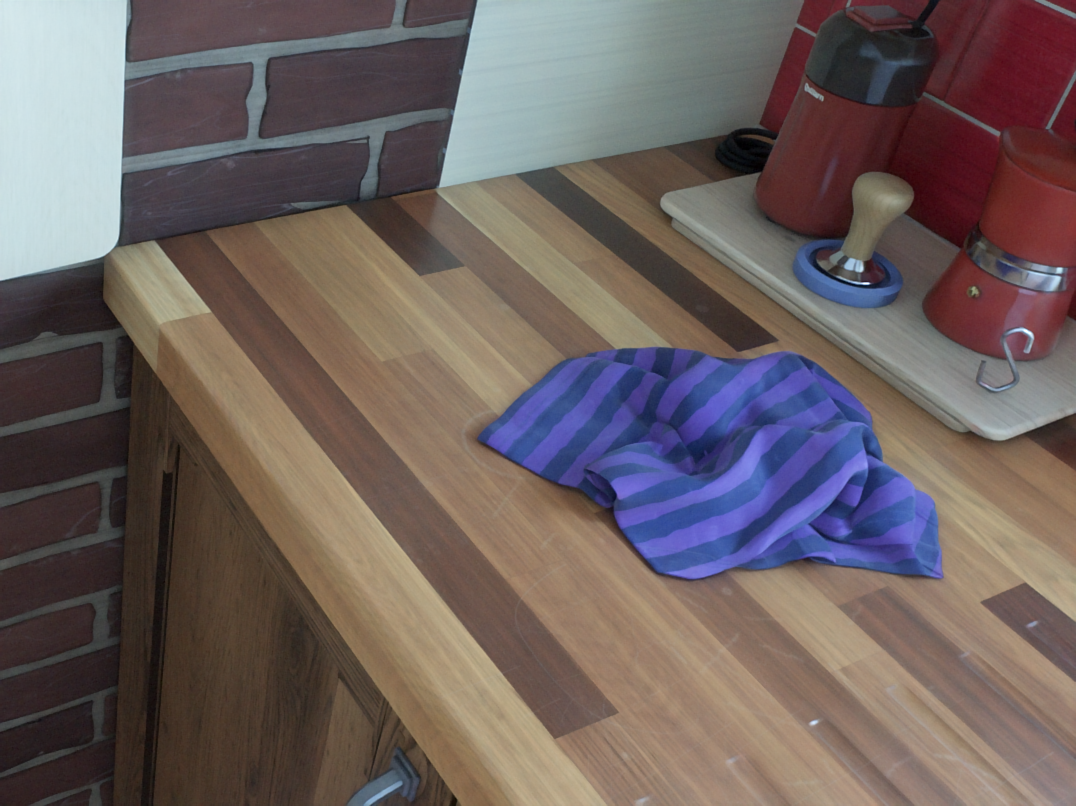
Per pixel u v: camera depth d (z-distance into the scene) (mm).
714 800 635
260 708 989
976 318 931
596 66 1097
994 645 735
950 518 818
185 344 887
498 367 900
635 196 1114
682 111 1182
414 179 1080
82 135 853
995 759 671
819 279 976
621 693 682
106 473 1125
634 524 778
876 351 930
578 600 732
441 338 921
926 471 853
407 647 693
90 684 1287
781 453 787
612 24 1076
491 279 988
